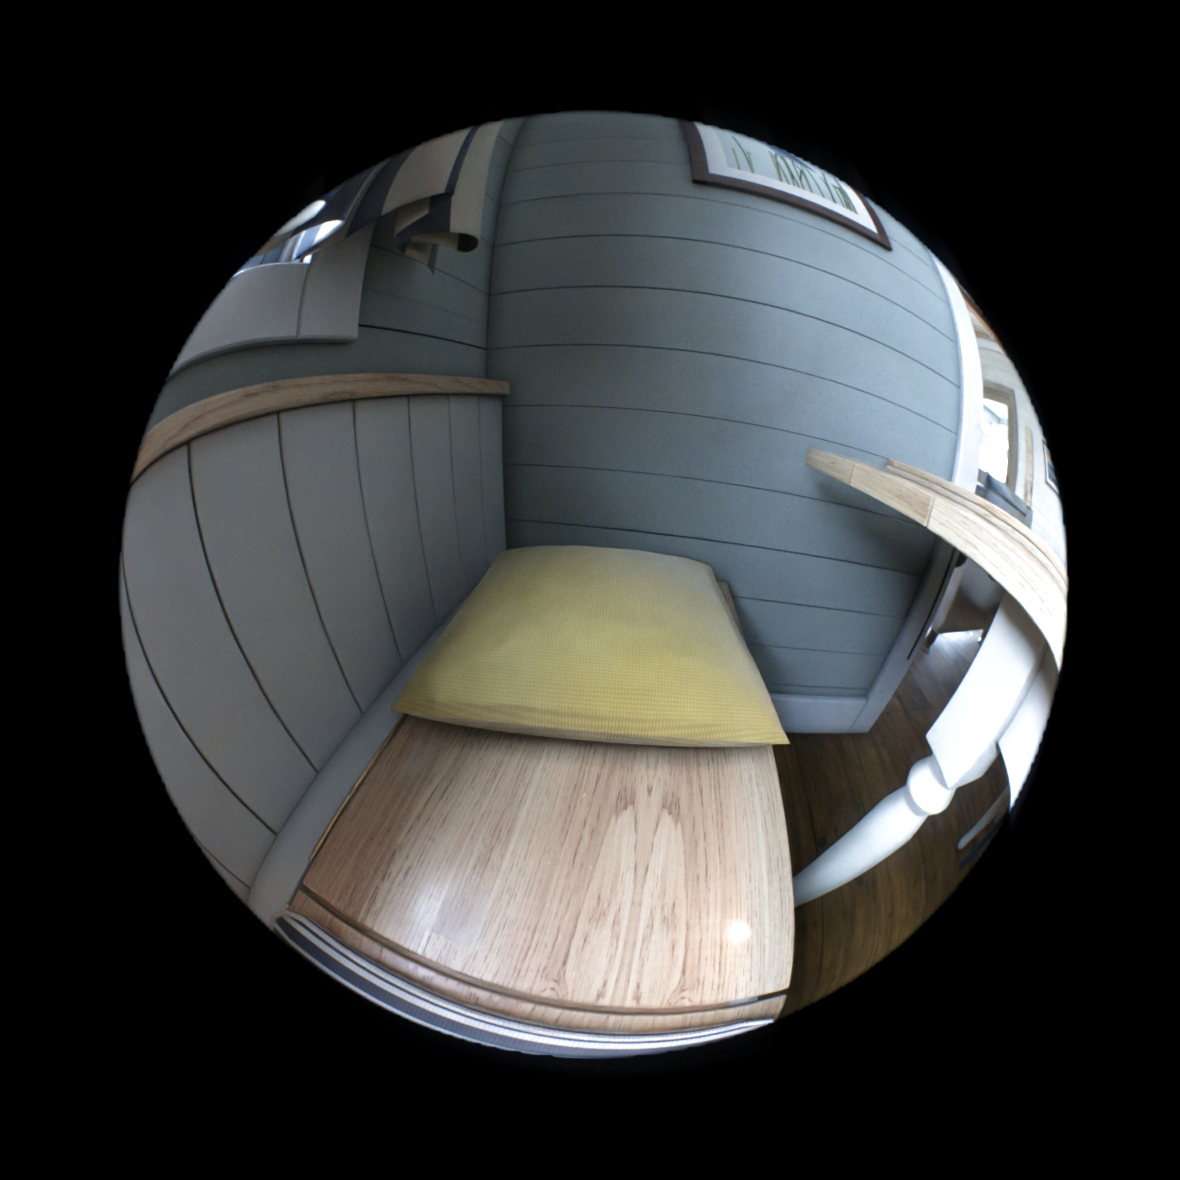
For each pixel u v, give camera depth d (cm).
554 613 37.5
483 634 35.9
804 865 52.4
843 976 17.7
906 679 104.0
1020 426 102.3
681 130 21.1
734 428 58.8
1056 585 6.2
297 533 24.3
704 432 60.3
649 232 42.9
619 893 21.2
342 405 26.1
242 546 18.3
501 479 68.0
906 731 81.5
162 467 8.3
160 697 8.7
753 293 45.6
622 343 55.1
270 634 21.9
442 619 52.8
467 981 13.2
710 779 31.3
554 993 12.6
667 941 17.0
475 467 56.6
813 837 58.4
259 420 17.2
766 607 74.2
